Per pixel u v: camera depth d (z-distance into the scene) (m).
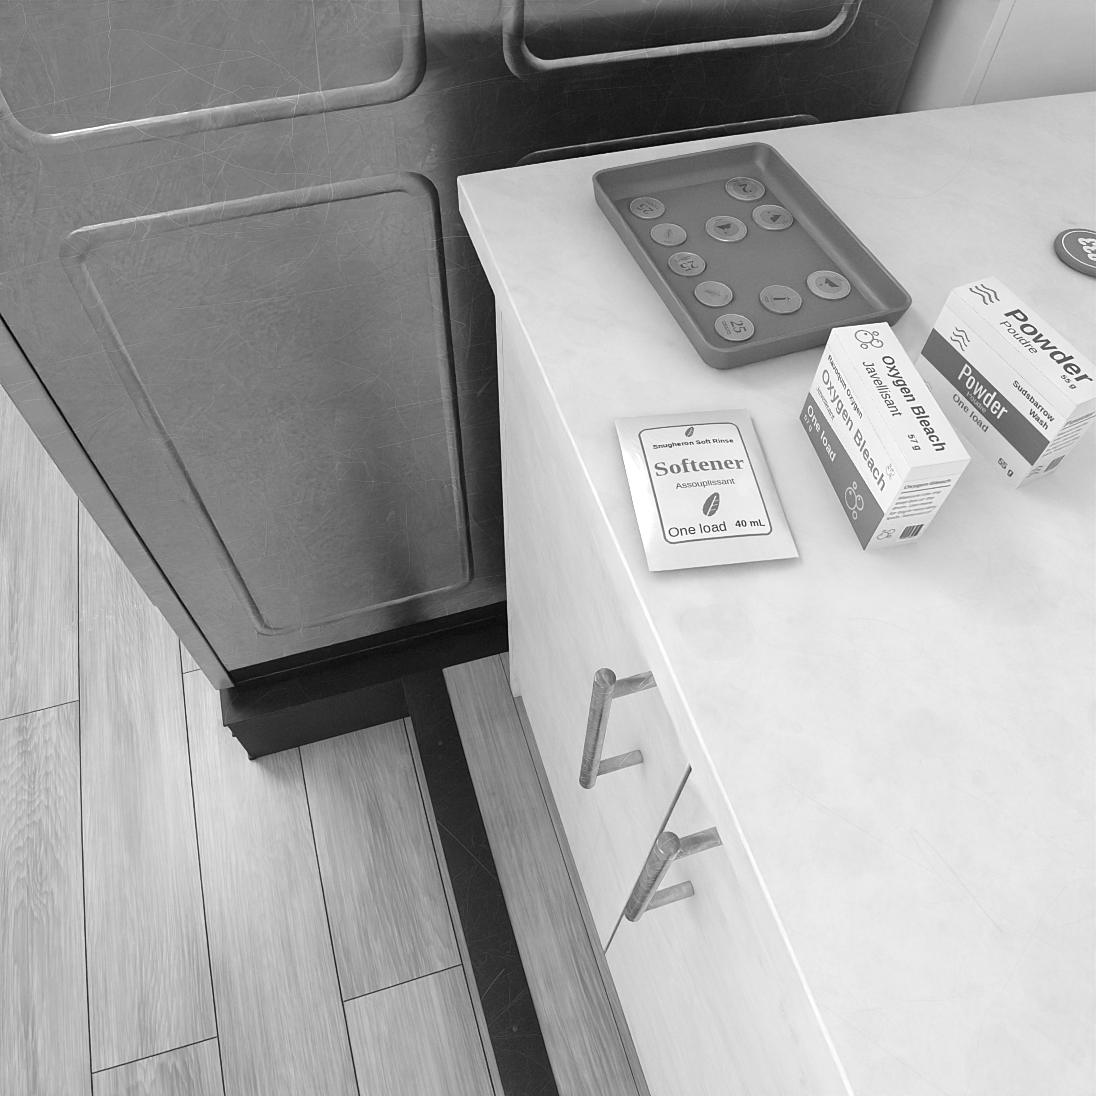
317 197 0.694
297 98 0.626
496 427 0.995
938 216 0.593
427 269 0.789
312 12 0.582
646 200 0.582
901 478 0.383
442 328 0.847
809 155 0.631
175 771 1.387
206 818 1.345
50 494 1.700
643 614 0.408
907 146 0.644
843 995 0.313
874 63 0.751
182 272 0.713
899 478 0.384
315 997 1.205
